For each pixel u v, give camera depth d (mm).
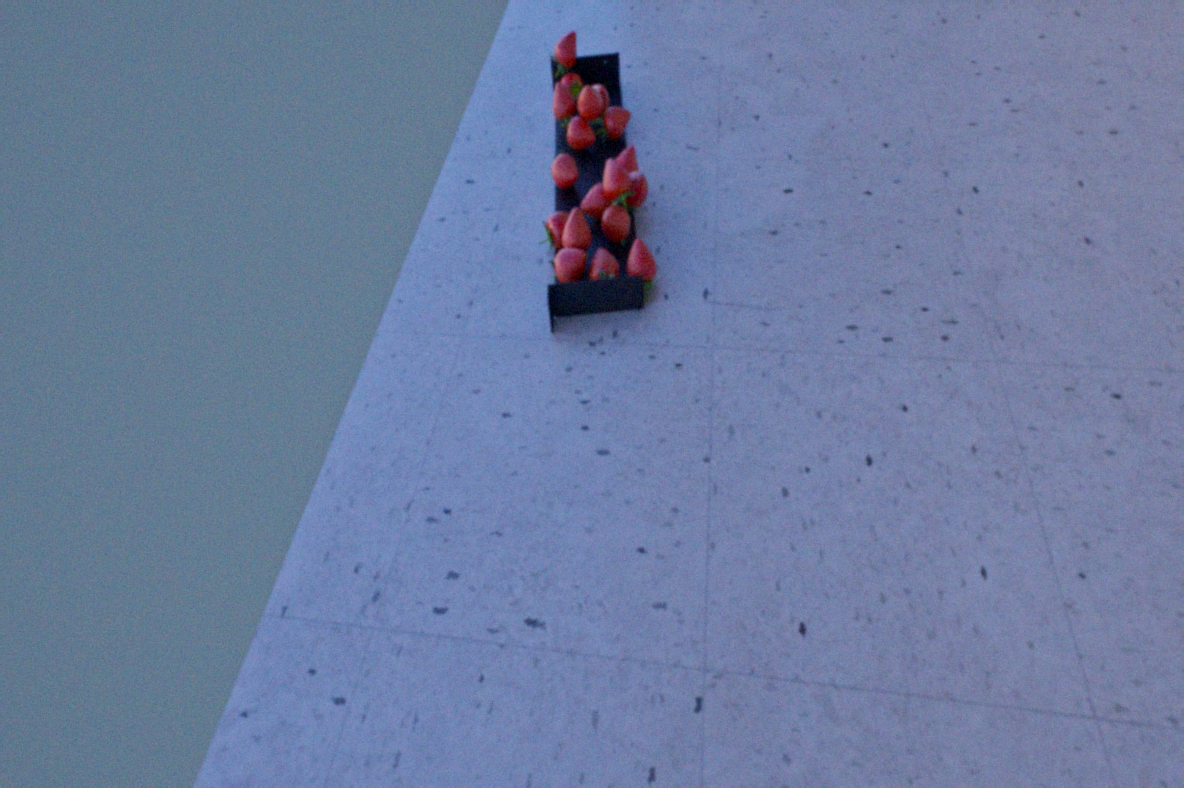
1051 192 834
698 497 638
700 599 581
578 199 907
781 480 640
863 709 520
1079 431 641
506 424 708
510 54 1157
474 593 604
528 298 812
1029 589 561
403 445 704
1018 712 509
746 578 588
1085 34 1028
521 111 1050
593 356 750
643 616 578
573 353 755
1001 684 521
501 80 1110
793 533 608
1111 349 691
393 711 552
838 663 541
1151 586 553
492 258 860
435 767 525
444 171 978
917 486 623
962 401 672
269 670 581
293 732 549
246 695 570
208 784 533
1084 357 689
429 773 523
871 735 509
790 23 1129
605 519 634
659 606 581
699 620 571
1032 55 1009
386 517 657
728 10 1174
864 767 498
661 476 655
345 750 538
